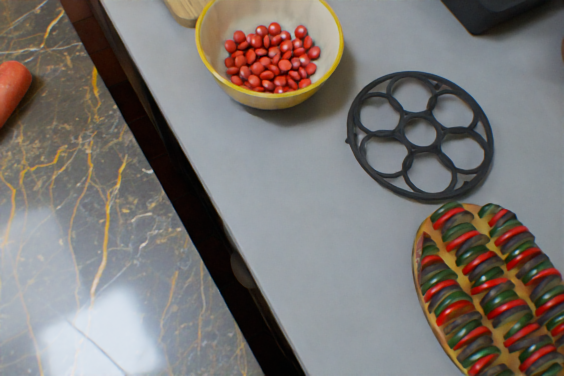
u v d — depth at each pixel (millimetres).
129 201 526
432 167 506
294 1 516
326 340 426
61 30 614
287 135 509
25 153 540
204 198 1192
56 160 540
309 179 490
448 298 423
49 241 502
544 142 530
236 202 473
